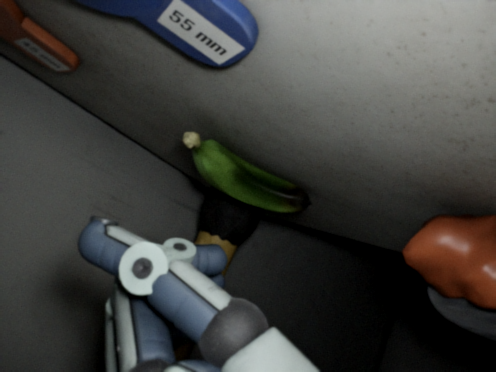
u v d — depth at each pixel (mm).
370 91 139
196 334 105
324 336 698
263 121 202
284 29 127
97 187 368
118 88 247
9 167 315
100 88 262
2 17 199
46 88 326
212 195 337
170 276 109
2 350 332
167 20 138
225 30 130
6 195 317
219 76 176
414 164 177
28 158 324
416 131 151
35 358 352
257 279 548
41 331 352
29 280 339
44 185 336
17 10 194
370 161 193
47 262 347
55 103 332
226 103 200
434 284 200
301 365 99
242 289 530
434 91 125
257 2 120
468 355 794
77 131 348
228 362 98
